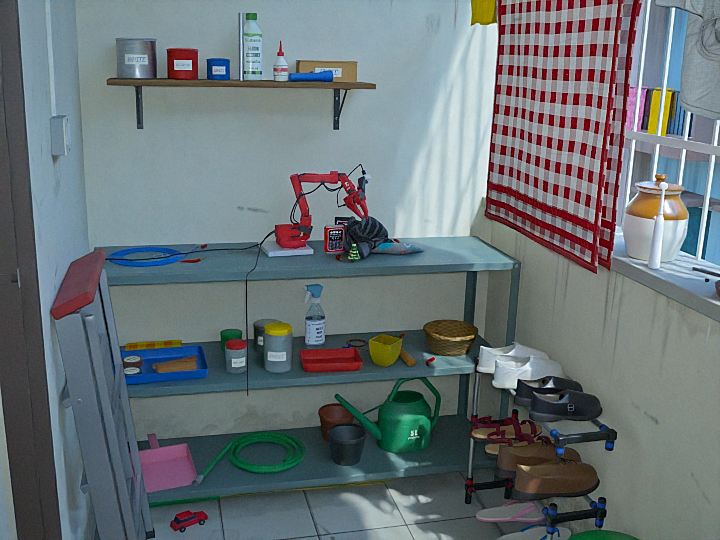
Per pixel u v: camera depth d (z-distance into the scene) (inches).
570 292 96.73
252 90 105.68
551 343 102.08
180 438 115.00
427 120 112.71
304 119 108.41
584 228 76.05
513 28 90.65
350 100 109.26
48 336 68.04
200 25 101.88
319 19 105.34
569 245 79.33
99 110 101.61
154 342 110.39
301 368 103.77
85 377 71.20
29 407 65.14
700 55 60.34
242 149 107.44
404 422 111.26
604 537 79.87
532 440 95.67
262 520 101.92
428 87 111.46
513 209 92.24
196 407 115.70
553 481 85.97
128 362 101.18
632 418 84.35
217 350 109.14
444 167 115.22
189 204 107.65
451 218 117.61
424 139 113.35
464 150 115.28
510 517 98.48
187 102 104.04
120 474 74.66
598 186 73.09
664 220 79.54
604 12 71.69
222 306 112.61
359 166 112.07
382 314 119.01
